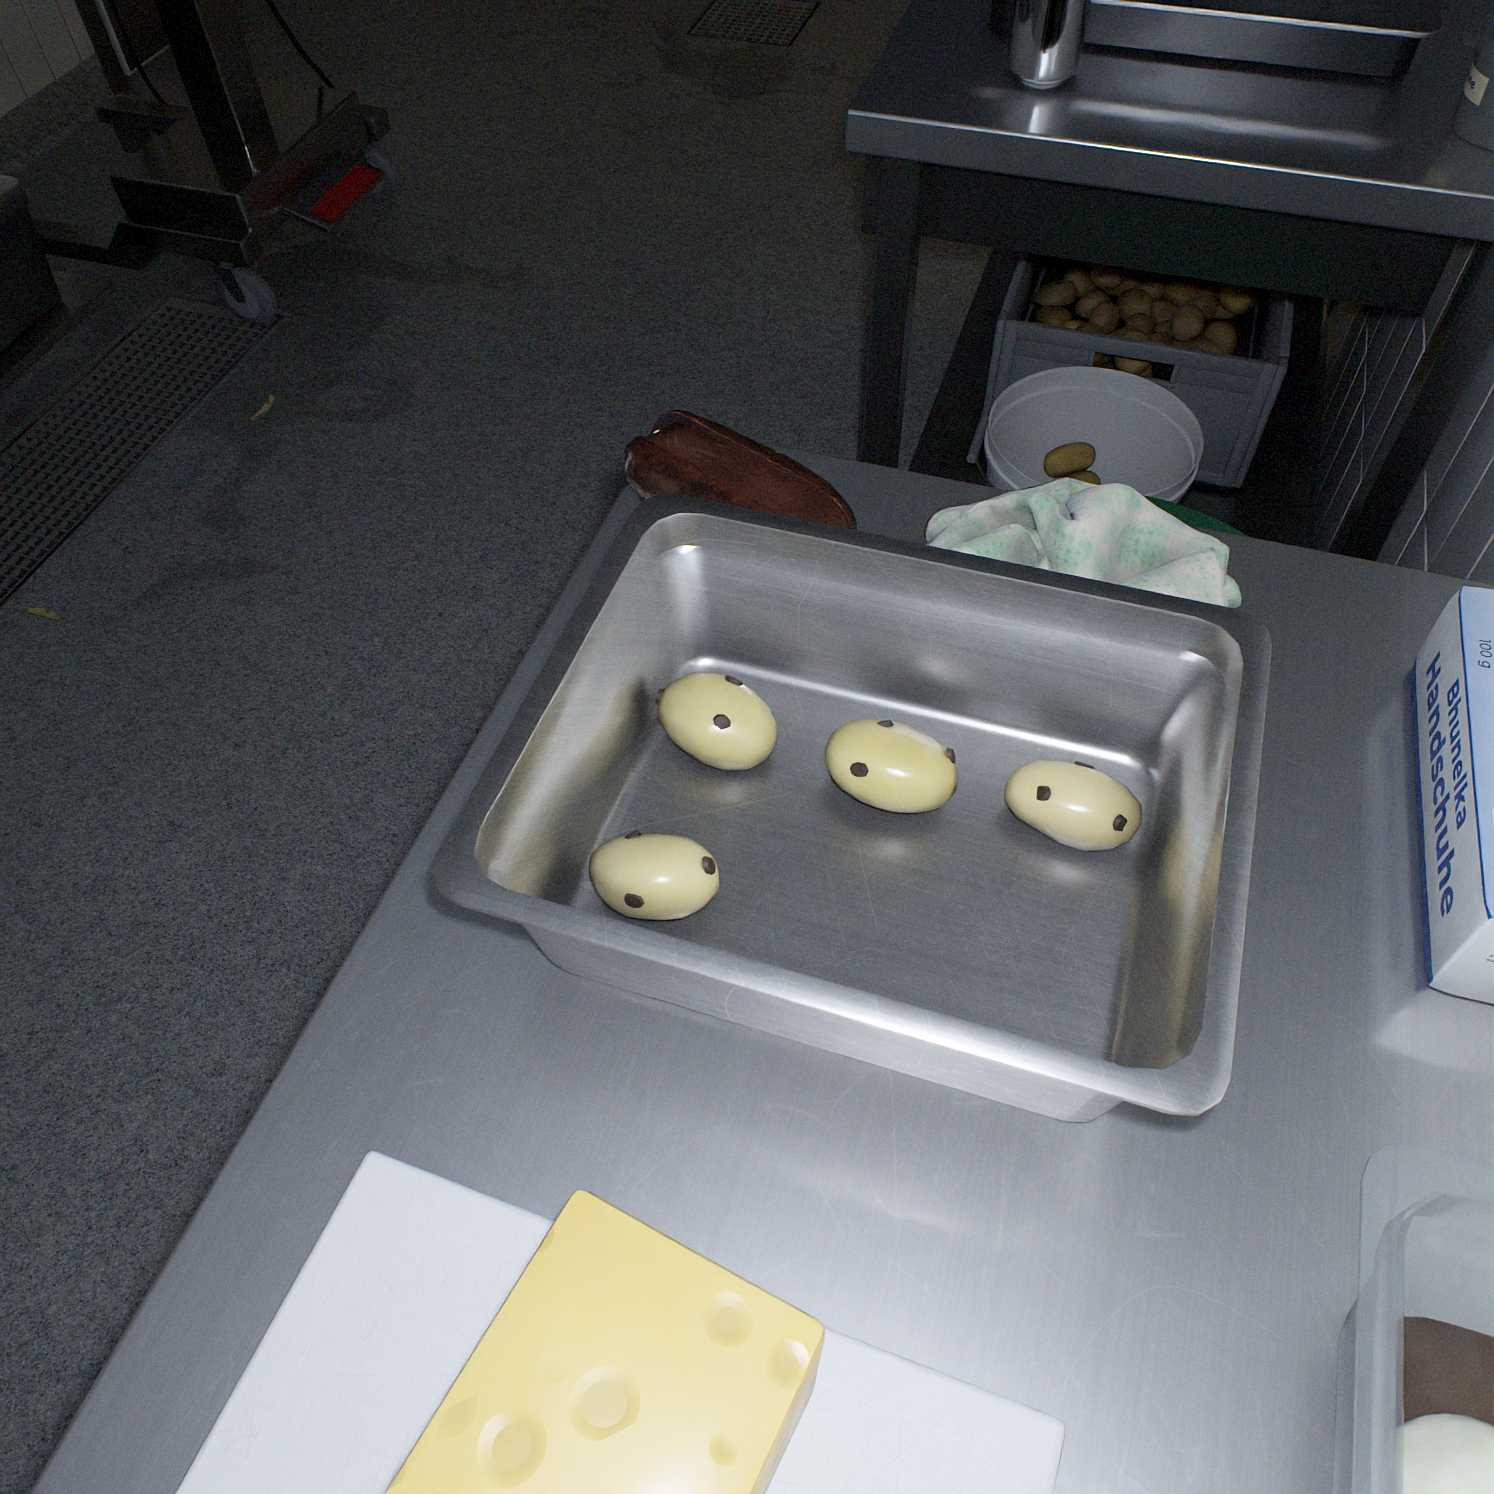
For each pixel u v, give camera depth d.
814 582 0.647
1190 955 0.504
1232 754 0.538
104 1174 1.443
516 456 2.240
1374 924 0.597
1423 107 1.105
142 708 1.886
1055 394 1.710
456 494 2.178
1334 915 0.600
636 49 3.275
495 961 0.595
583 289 2.572
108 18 3.107
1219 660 0.593
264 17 3.452
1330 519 1.810
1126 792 0.607
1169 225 1.215
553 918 0.494
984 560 0.615
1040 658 0.633
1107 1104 0.502
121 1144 1.465
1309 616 0.723
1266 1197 0.518
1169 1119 0.540
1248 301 1.990
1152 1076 0.448
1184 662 0.605
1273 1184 0.521
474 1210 0.502
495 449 2.253
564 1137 0.540
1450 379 1.168
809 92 3.101
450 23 3.401
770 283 2.571
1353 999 0.573
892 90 1.148
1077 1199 0.519
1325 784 0.649
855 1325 0.491
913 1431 0.450
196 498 2.187
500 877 0.539
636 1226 0.415
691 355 2.420
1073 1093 0.496
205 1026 1.557
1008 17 1.194
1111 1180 0.524
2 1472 1.256
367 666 1.930
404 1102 0.552
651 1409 0.380
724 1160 0.533
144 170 2.394
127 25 3.166
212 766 1.814
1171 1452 0.461
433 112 3.077
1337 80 1.141
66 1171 1.446
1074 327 2.003
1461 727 0.599
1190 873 0.537
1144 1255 0.505
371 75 3.213
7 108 2.879
